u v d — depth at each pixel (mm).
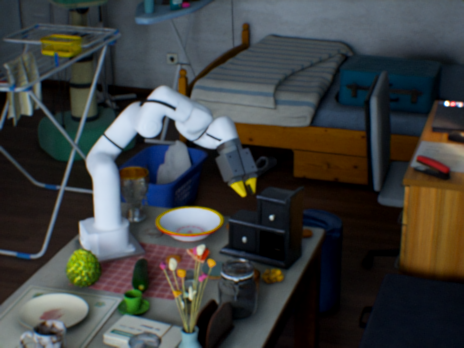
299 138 5249
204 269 2774
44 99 6827
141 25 6708
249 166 2897
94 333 2461
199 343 2180
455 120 3996
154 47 6738
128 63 6849
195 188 5161
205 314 2408
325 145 5216
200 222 3079
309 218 4026
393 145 5093
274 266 2810
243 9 6428
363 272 4335
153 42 6727
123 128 2900
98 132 5702
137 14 5433
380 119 3935
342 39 6288
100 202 2829
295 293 2695
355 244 4606
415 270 3581
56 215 4936
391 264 4408
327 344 3767
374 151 3959
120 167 4896
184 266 2817
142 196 3090
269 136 5302
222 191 5228
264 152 5798
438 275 3559
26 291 2671
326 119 5191
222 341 2420
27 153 5795
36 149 5860
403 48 6182
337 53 5979
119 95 6912
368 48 6255
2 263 4430
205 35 6584
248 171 2886
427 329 3068
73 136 5629
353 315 3977
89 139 5675
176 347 2364
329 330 3866
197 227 3060
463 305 3202
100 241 2835
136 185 3050
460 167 3558
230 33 6520
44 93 6965
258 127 5303
